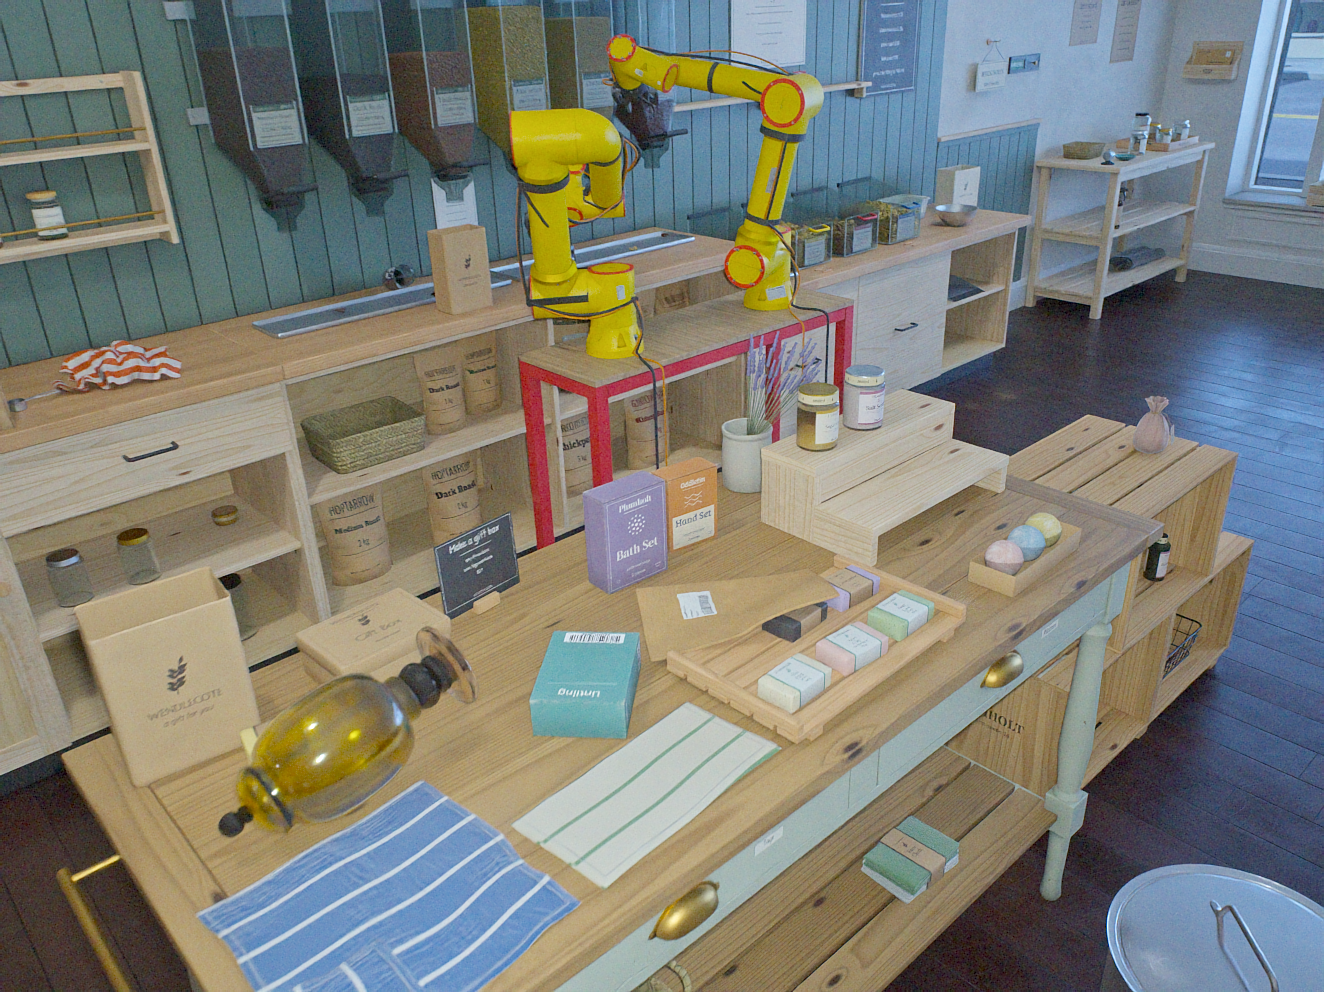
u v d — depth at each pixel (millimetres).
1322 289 6066
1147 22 6010
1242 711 2635
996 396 4698
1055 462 2364
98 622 1266
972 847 1946
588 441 3610
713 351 2714
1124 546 1711
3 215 2512
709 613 1559
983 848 1943
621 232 3813
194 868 1142
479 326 2909
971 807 2041
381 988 990
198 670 1260
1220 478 2408
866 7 4312
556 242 2460
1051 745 2207
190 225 2805
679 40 3727
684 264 3365
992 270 4919
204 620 1243
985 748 2346
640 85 2910
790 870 1912
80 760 1316
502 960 1015
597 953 1045
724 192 4102
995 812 2026
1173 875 1701
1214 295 6037
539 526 2884
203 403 2486
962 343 5027
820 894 1859
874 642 1401
